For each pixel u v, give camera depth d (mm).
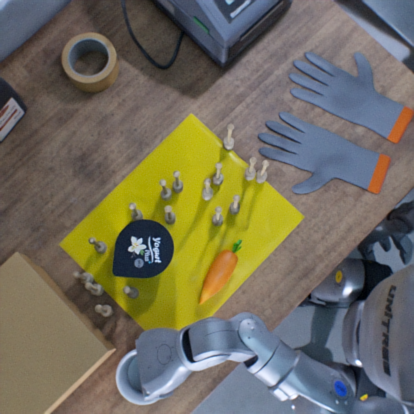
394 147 1214
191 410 1118
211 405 1963
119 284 1162
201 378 1129
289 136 1214
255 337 803
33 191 1198
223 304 1155
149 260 1111
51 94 1237
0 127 1168
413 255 2055
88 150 1214
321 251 1174
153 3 1275
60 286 1162
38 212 1190
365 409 830
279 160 1206
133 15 1270
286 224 1184
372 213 1188
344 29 1263
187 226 1184
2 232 1182
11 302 999
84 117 1227
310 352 1994
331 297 1415
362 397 1284
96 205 1192
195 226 1184
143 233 1120
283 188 1198
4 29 1184
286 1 1212
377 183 1194
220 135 1219
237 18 1121
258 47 1256
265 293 1159
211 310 1152
